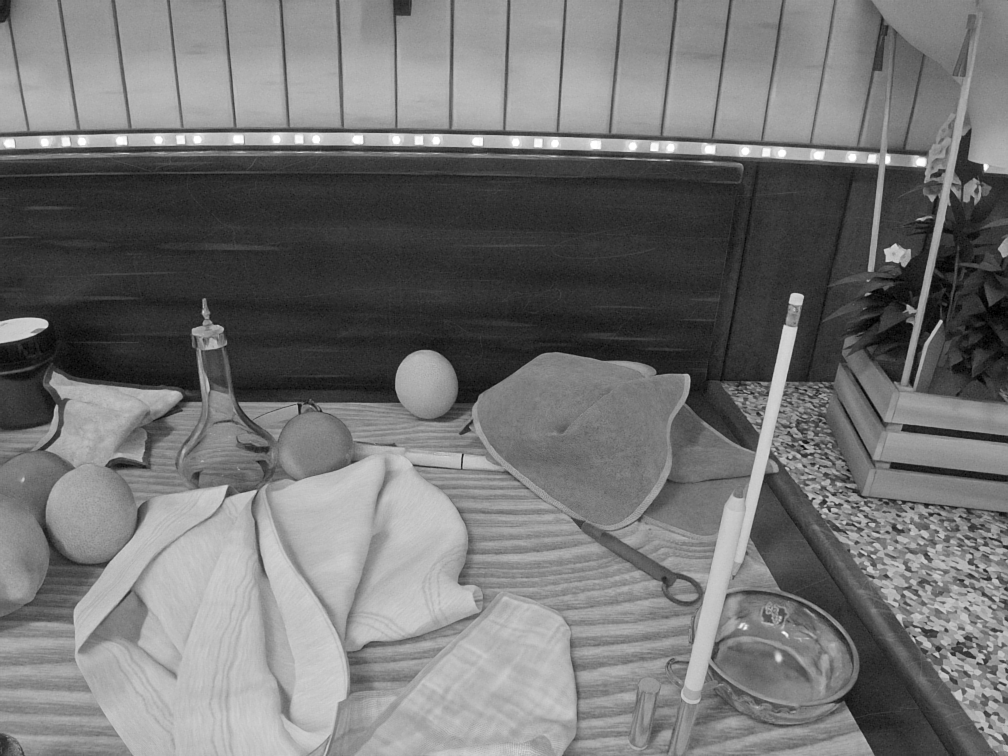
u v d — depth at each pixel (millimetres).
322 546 428
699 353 677
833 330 695
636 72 583
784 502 529
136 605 385
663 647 392
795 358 707
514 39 567
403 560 438
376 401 658
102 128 580
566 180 600
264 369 663
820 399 678
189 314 636
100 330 638
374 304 640
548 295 644
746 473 546
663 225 621
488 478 545
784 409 656
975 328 450
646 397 512
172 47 557
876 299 523
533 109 592
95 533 412
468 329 655
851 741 335
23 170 560
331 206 600
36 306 624
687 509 511
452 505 471
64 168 562
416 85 580
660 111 598
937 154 551
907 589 431
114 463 529
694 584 436
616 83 587
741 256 658
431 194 600
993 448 487
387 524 469
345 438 514
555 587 435
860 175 628
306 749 314
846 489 535
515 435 509
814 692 361
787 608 395
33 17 538
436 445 587
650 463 493
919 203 641
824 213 642
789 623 395
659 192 608
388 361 666
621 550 458
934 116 606
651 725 325
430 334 656
